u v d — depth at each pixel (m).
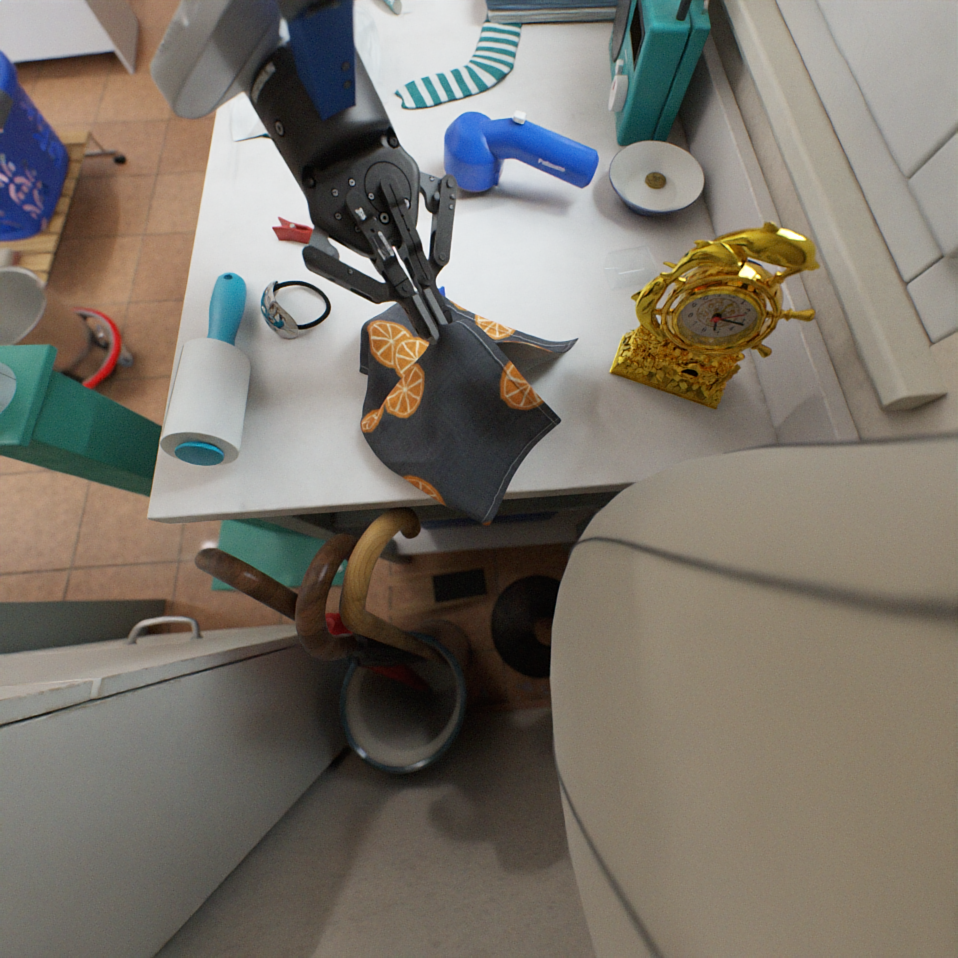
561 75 0.517
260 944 0.377
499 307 0.413
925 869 0.053
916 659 0.063
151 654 0.494
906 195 0.269
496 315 0.410
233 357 0.348
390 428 0.341
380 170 0.260
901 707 0.062
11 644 0.781
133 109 1.752
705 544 0.129
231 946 0.377
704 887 0.092
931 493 0.081
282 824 0.584
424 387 0.325
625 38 0.451
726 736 0.092
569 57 0.527
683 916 0.099
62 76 1.810
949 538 0.069
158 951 0.353
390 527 0.357
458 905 0.405
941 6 0.229
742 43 0.370
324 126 0.224
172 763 0.382
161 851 0.363
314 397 0.382
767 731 0.083
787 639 0.086
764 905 0.076
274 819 0.546
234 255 0.430
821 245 0.303
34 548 1.206
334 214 0.257
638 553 0.163
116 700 0.330
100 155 1.623
